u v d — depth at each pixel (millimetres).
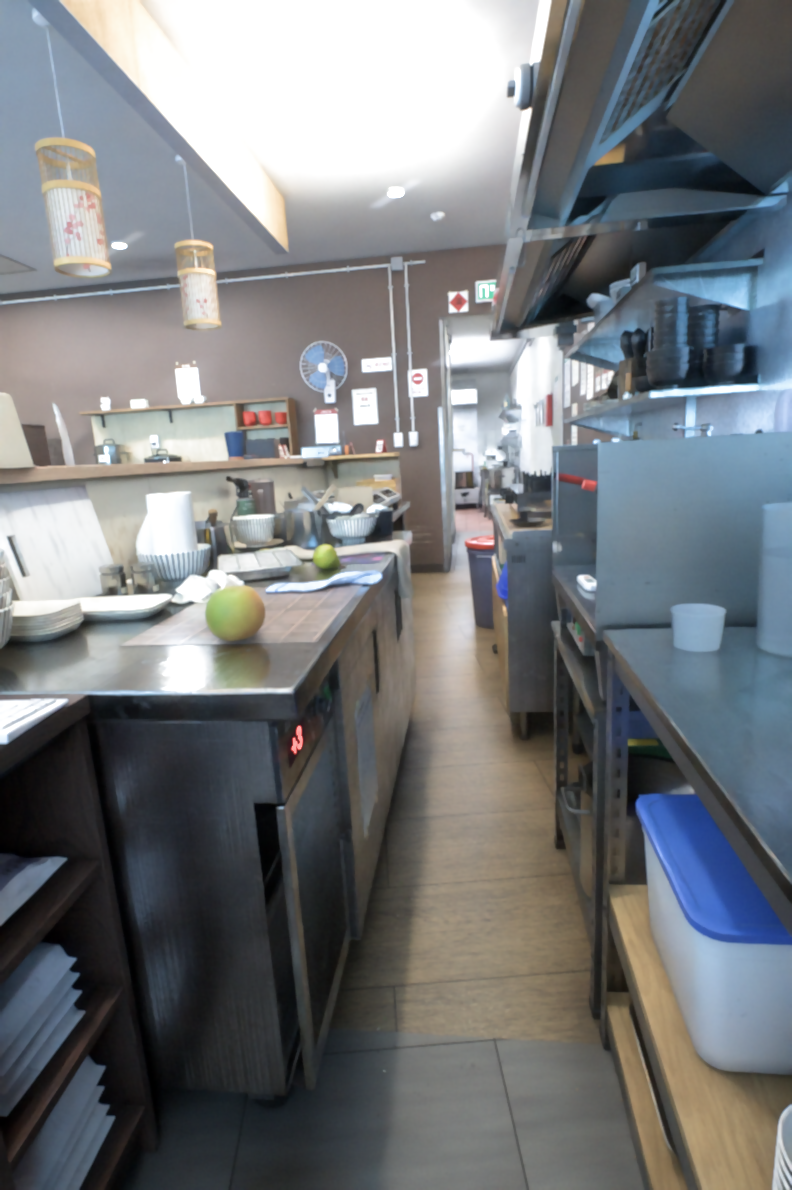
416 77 2928
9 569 1333
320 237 4956
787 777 569
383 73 2883
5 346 6076
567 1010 1278
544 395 6921
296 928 953
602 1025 1200
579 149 1333
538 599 2311
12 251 4867
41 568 1416
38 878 857
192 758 908
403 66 2840
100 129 3213
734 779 570
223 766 905
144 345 5918
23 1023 813
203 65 2750
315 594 1460
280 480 3390
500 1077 1149
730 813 538
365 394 5778
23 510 1405
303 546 2253
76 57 2648
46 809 925
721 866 836
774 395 1726
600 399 2853
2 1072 778
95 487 1716
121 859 962
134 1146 1049
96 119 3120
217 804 920
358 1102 1120
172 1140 1075
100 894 948
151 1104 1048
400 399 5756
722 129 1460
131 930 990
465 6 2481
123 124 3180
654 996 908
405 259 5488
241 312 5749
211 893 957
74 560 1534
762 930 721
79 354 6009
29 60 2650
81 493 1625
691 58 1246
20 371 6114
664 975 943
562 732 1747
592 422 3266
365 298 5598
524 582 2303
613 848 1166
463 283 5477
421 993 1338
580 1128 1056
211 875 949
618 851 1133
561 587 1483
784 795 541
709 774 585
